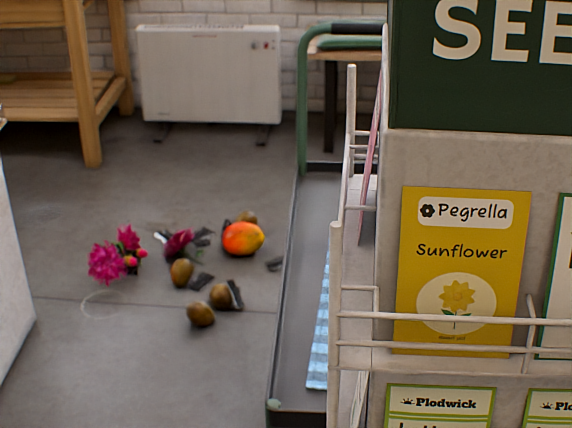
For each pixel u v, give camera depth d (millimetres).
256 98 3471
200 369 2313
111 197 3160
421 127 485
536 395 579
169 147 3518
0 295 2243
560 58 451
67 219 3026
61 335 2445
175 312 2539
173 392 2232
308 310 1479
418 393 589
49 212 3072
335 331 530
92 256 2629
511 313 531
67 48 3760
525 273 526
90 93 3217
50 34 3729
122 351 2382
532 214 502
